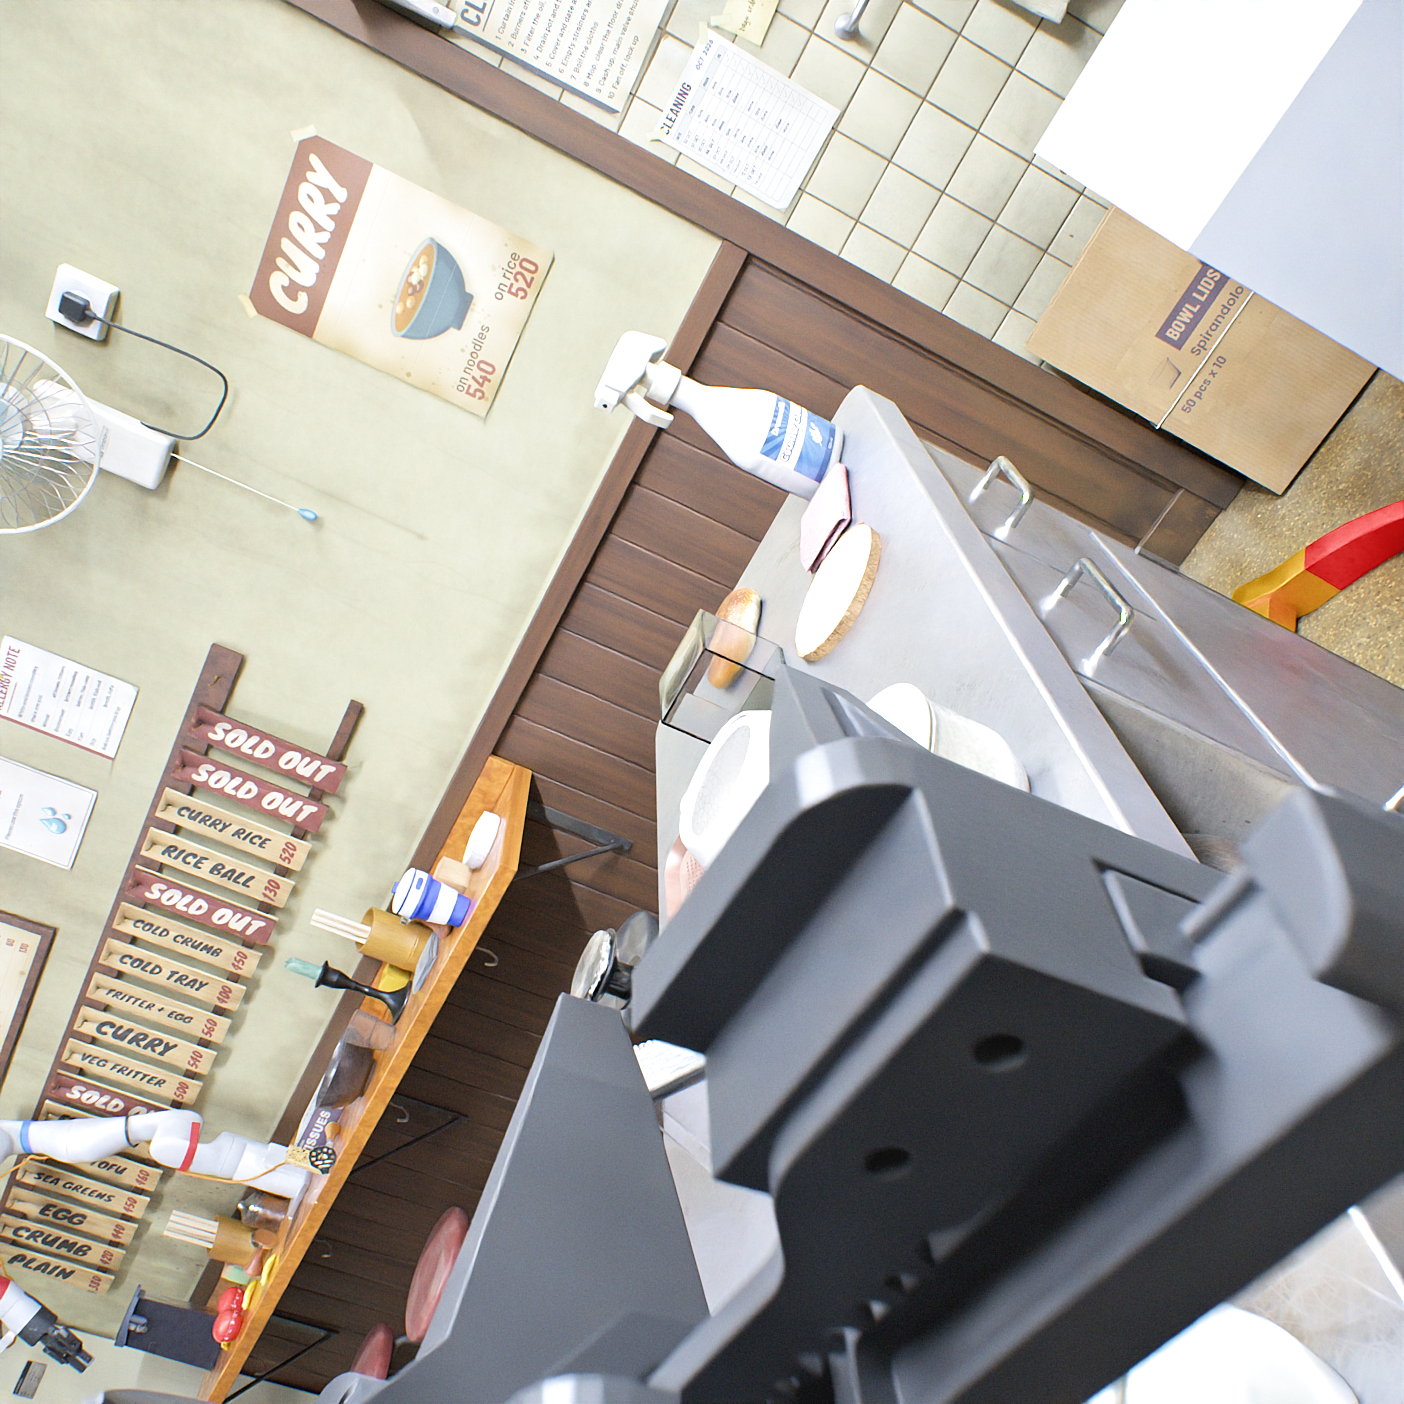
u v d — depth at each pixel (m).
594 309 2.098
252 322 2.092
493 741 2.465
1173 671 0.915
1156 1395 0.313
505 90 1.918
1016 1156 0.081
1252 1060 0.074
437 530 2.275
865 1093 0.077
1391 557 1.848
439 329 2.103
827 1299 0.090
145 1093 2.904
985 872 0.077
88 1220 3.056
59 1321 3.274
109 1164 2.968
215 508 2.242
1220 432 2.105
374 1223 3.134
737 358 2.144
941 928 0.073
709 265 2.071
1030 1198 0.089
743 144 1.980
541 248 2.046
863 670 0.886
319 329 2.098
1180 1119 0.082
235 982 2.735
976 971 0.071
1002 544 0.997
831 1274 0.089
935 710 0.612
